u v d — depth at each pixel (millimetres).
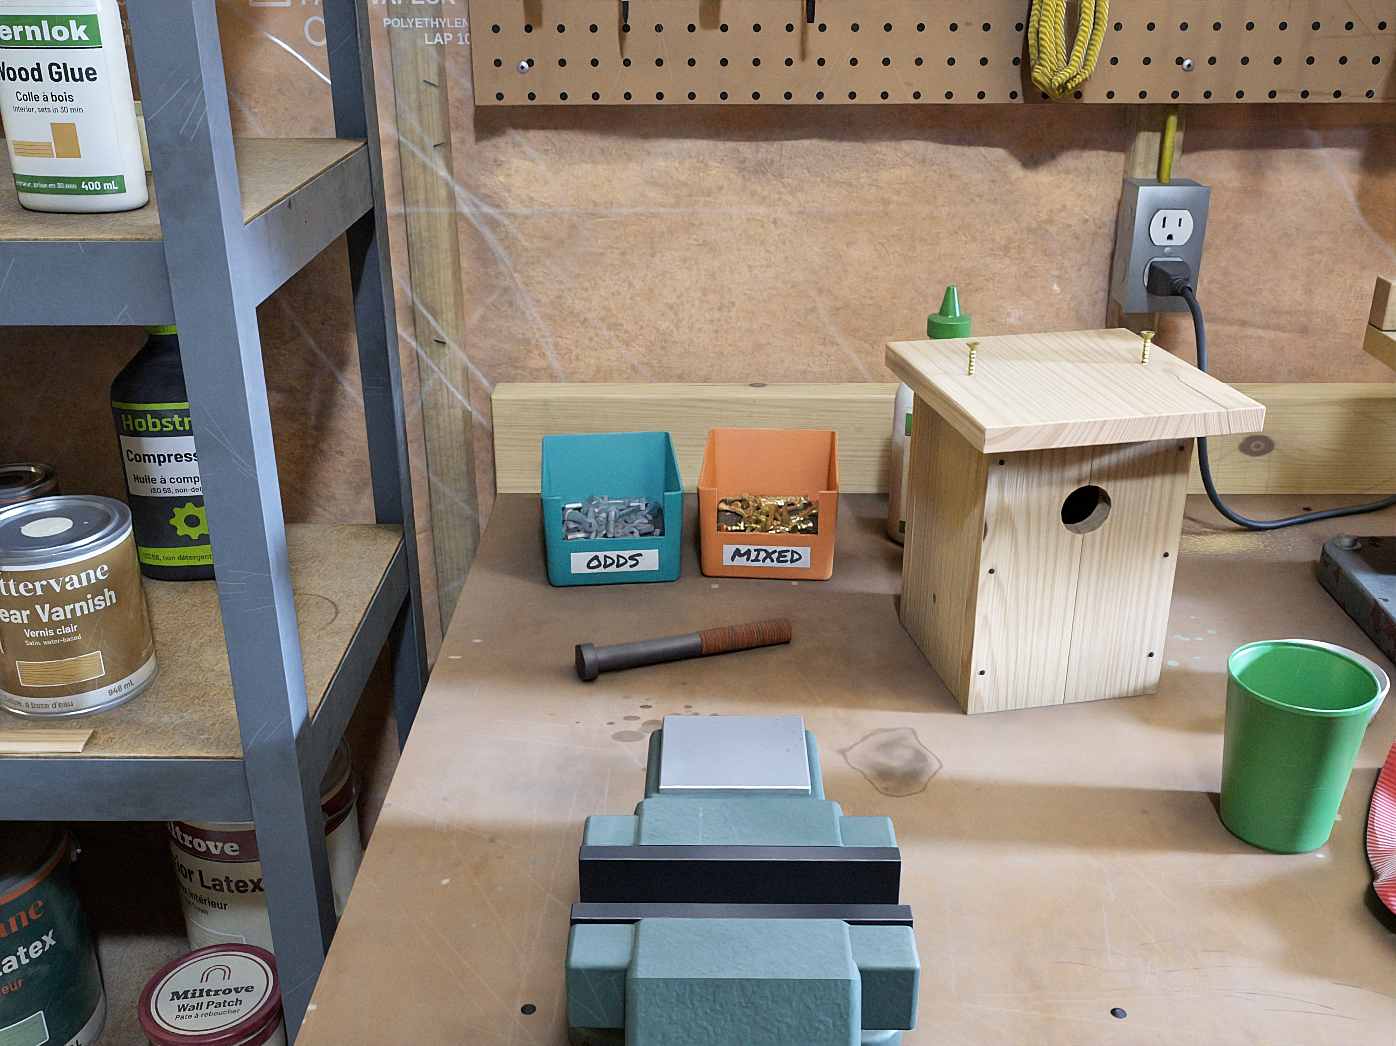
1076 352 884
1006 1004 641
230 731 933
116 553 938
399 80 1136
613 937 496
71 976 1120
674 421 1186
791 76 1090
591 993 489
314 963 967
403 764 824
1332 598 1019
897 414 1073
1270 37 1074
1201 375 839
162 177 753
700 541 1046
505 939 683
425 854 745
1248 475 1198
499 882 723
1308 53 1078
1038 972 660
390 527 1244
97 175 819
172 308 784
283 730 892
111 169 820
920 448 916
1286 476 1198
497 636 971
